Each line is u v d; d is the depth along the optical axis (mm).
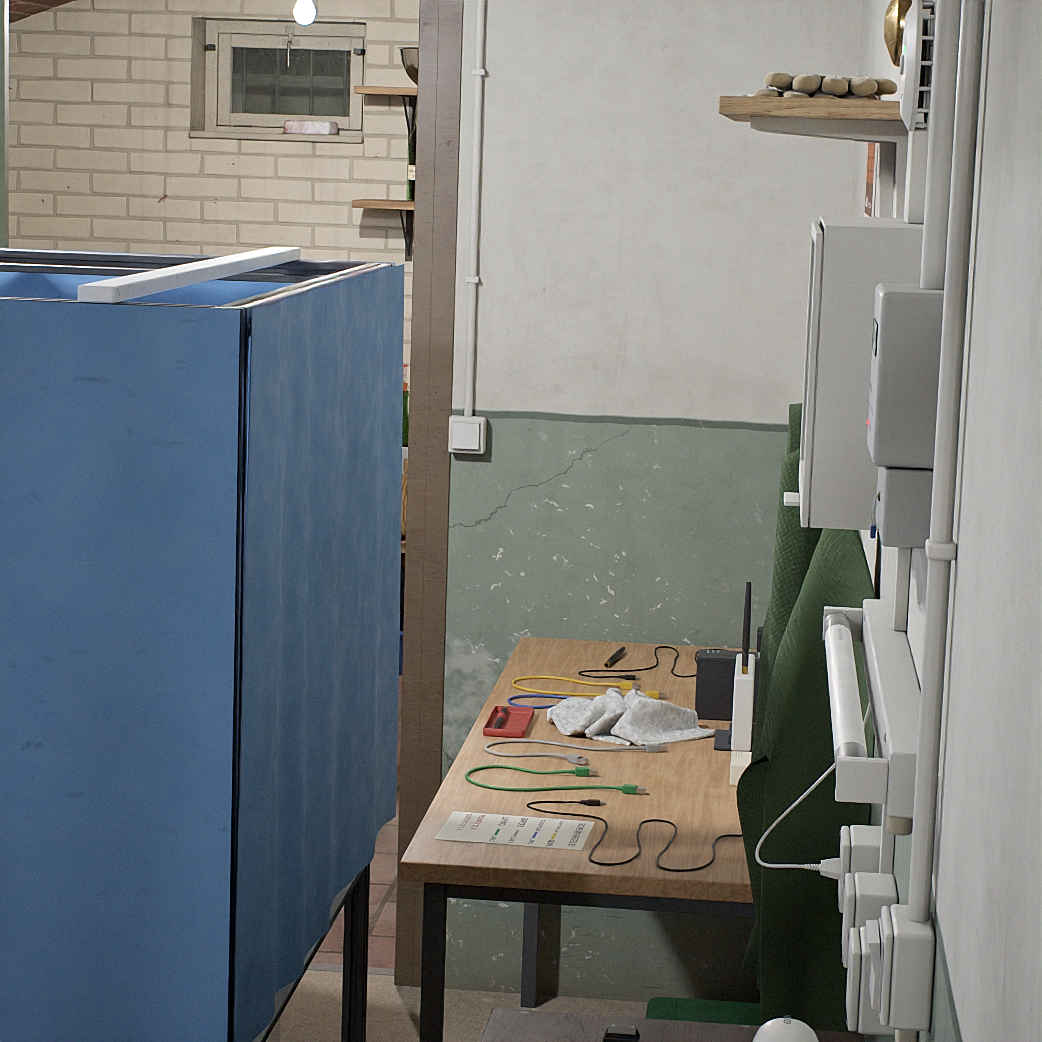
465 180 4792
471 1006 4944
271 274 3238
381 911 5538
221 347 2326
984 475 1528
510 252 4804
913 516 1818
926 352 1799
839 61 4683
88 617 2375
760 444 4808
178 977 2427
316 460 2702
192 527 2357
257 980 2514
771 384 4788
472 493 4883
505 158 4777
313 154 8081
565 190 4774
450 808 3625
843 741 1891
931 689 1732
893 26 2225
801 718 2889
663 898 3355
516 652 4740
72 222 8198
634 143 4747
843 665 2159
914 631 2149
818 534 2906
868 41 4202
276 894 2630
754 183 4734
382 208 7820
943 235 1834
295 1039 4734
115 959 2429
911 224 2100
